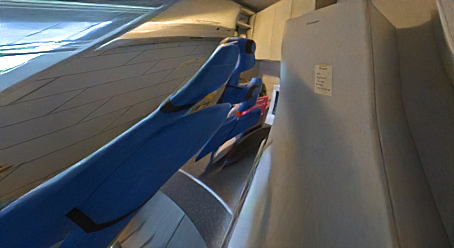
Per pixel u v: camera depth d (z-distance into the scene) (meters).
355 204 0.342
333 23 0.628
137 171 0.455
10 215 0.445
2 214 0.450
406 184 0.448
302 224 0.394
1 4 1.203
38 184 1.147
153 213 0.843
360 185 0.343
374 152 0.342
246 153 0.705
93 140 1.200
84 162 0.469
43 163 1.150
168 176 0.472
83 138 1.188
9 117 1.127
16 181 1.128
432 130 0.704
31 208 0.444
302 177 0.423
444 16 0.420
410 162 0.544
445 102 0.709
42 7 1.233
